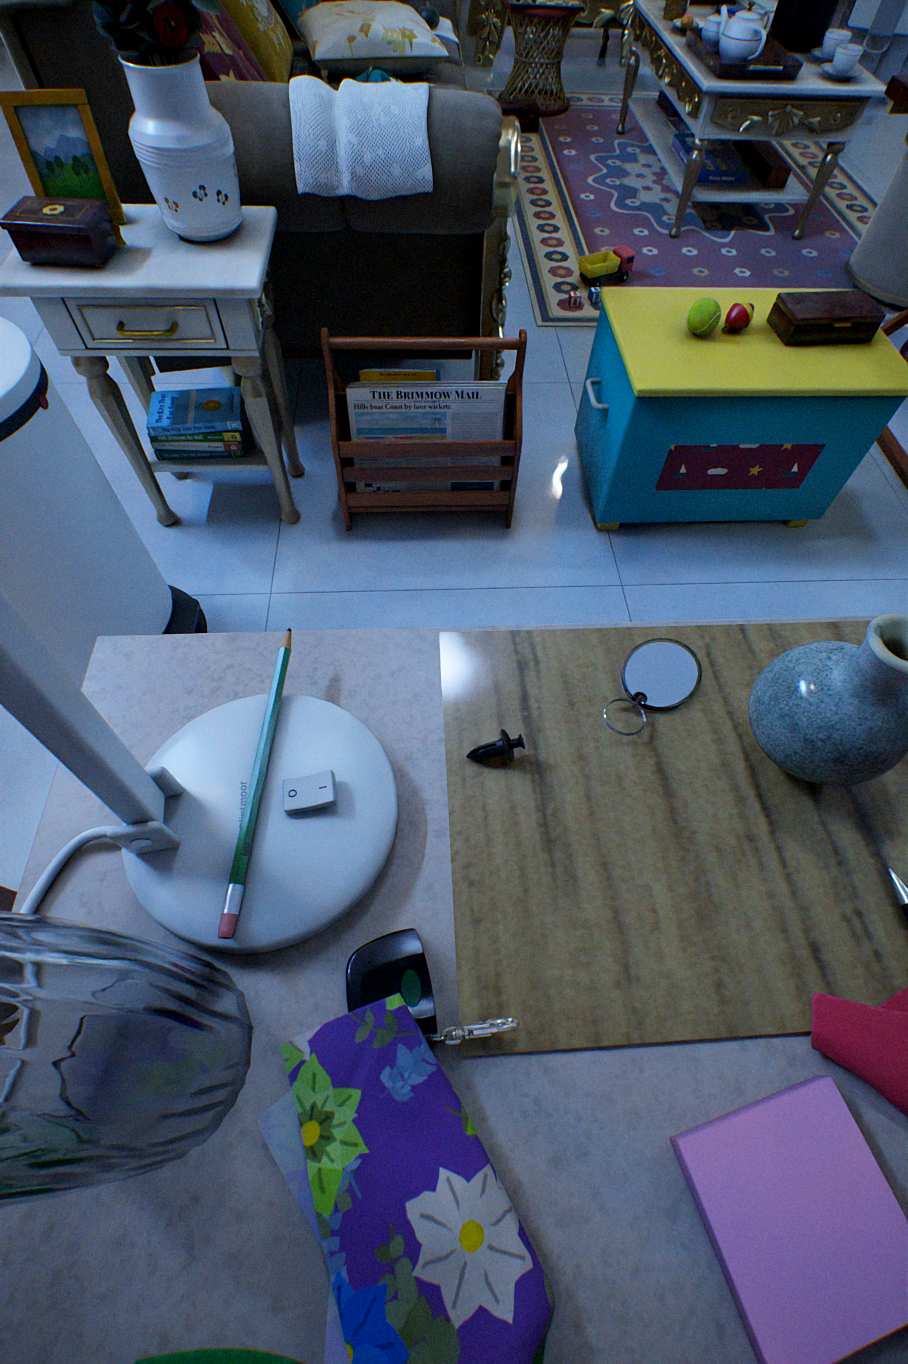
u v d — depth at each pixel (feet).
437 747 1.166
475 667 1.256
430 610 4.465
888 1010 0.889
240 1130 0.846
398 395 4.187
